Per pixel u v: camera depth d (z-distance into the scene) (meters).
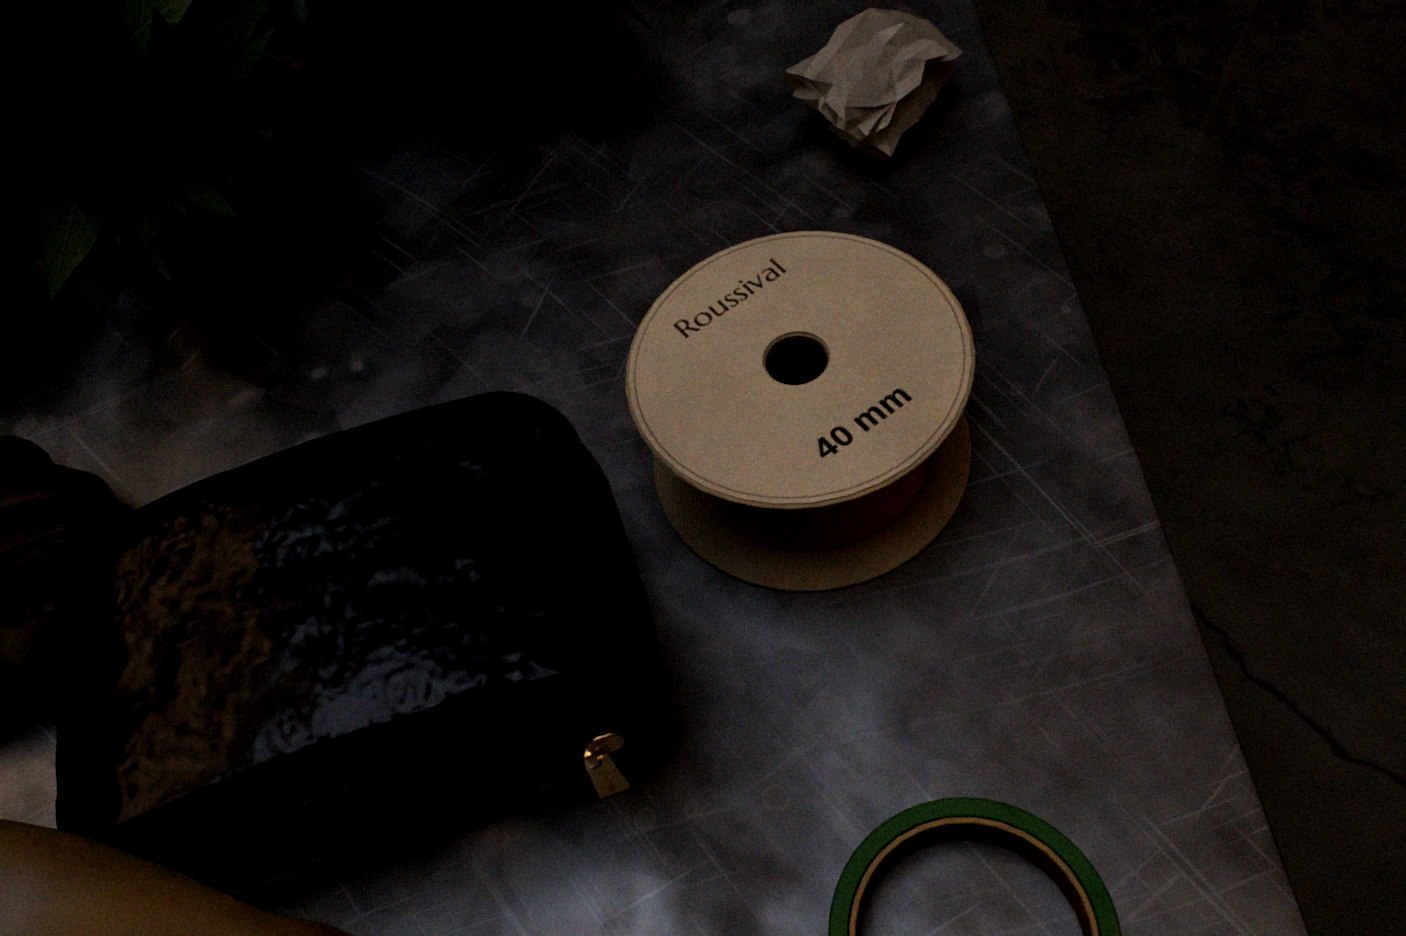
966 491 0.356
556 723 0.285
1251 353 1.426
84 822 0.273
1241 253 1.503
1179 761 0.307
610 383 0.398
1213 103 1.638
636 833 0.319
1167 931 0.287
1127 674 0.320
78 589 0.306
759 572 0.351
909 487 0.347
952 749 0.317
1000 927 0.293
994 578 0.340
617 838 0.319
